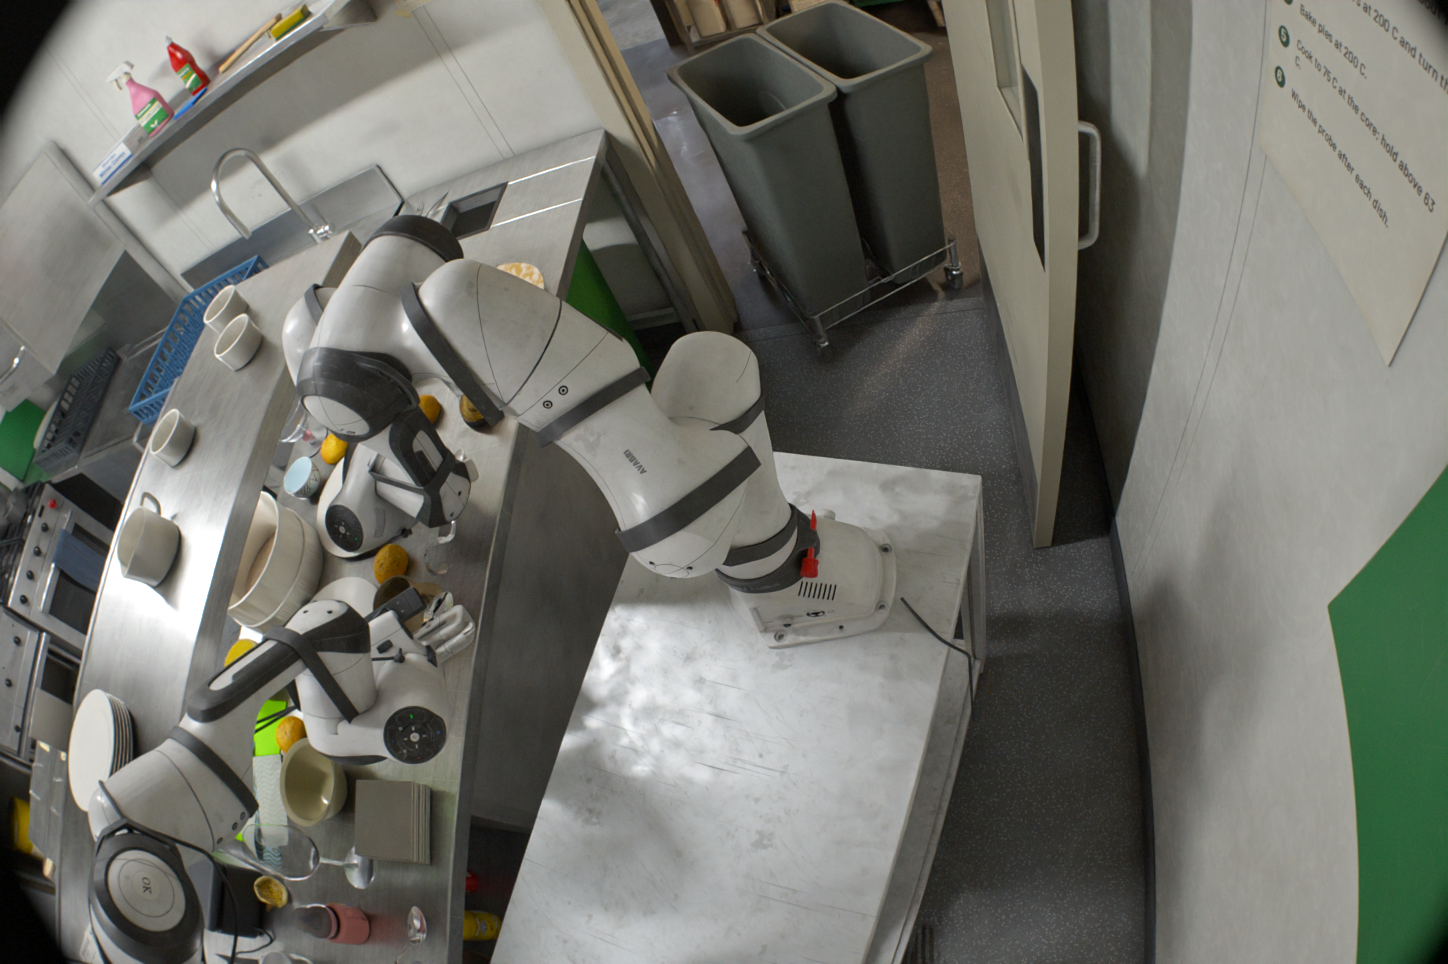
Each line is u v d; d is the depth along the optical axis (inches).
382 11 55.28
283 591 46.31
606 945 32.54
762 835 33.73
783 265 83.27
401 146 70.32
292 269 41.05
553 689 51.04
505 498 48.22
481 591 44.62
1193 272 35.88
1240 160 25.81
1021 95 34.92
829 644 37.75
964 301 90.21
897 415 84.82
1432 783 9.75
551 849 35.94
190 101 51.59
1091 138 34.66
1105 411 66.56
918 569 38.37
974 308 89.25
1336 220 18.75
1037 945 53.58
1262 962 25.16
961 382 84.57
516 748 45.29
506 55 61.82
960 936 56.18
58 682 97.15
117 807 15.28
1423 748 10.42
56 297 60.38
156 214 72.68
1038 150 35.15
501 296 22.70
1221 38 23.27
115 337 92.41
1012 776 62.38
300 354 24.95
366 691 28.58
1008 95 41.44
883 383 87.50
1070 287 41.71
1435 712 10.13
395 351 22.72
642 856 34.64
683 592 41.54
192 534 31.13
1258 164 24.11
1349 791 20.09
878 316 92.69
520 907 34.58
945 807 57.95
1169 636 49.75
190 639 27.48
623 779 37.02
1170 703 49.41
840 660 37.17
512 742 44.99
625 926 32.88
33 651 78.40
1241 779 33.02
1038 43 28.15
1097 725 62.14
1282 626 28.49
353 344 22.21
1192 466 41.73
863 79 62.49
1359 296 18.40
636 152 72.51
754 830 33.96
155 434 34.92
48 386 102.32
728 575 35.00
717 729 37.11
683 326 94.17
